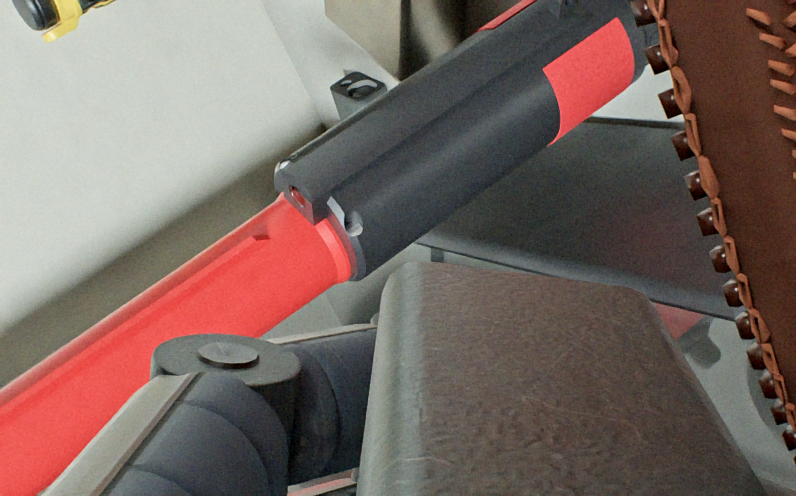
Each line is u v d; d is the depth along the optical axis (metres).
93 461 0.099
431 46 0.437
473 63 0.328
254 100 0.579
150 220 0.562
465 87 0.324
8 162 0.527
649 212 0.335
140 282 0.563
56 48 0.531
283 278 0.312
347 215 0.311
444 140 0.321
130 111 0.550
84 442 0.293
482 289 0.061
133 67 0.548
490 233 0.368
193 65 0.562
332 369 0.129
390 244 0.320
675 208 0.331
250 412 0.114
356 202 0.311
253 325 0.311
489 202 0.388
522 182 0.391
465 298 0.059
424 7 0.418
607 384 0.050
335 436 0.128
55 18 0.438
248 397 0.116
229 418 0.111
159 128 0.558
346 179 0.309
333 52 0.541
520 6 0.348
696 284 0.293
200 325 0.303
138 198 0.558
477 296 0.060
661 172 0.353
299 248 0.314
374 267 0.323
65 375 0.290
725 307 0.282
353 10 0.439
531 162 0.401
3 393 0.292
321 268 0.317
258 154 0.584
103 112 0.544
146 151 0.557
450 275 0.063
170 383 0.116
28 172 0.532
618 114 0.402
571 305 0.060
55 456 0.289
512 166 0.339
